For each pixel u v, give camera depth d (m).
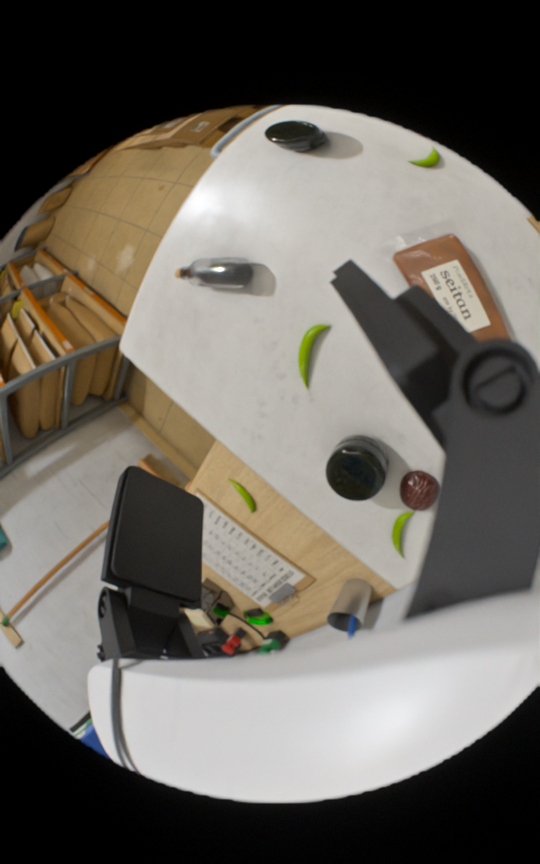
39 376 0.990
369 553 0.459
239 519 0.678
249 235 0.325
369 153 0.202
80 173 0.946
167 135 0.556
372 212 0.255
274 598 0.743
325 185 0.255
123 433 1.679
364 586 0.595
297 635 0.809
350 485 0.364
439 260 0.232
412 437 0.359
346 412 0.382
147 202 1.152
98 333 1.388
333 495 0.441
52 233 1.508
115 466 1.525
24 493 1.113
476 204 0.182
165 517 0.098
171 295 0.407
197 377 0.451
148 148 0.809
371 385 0.354
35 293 1.367
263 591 0.757
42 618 0.828
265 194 0.287
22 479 1.142
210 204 0.317
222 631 0.976
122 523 0.084
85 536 1.207
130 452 1.630
